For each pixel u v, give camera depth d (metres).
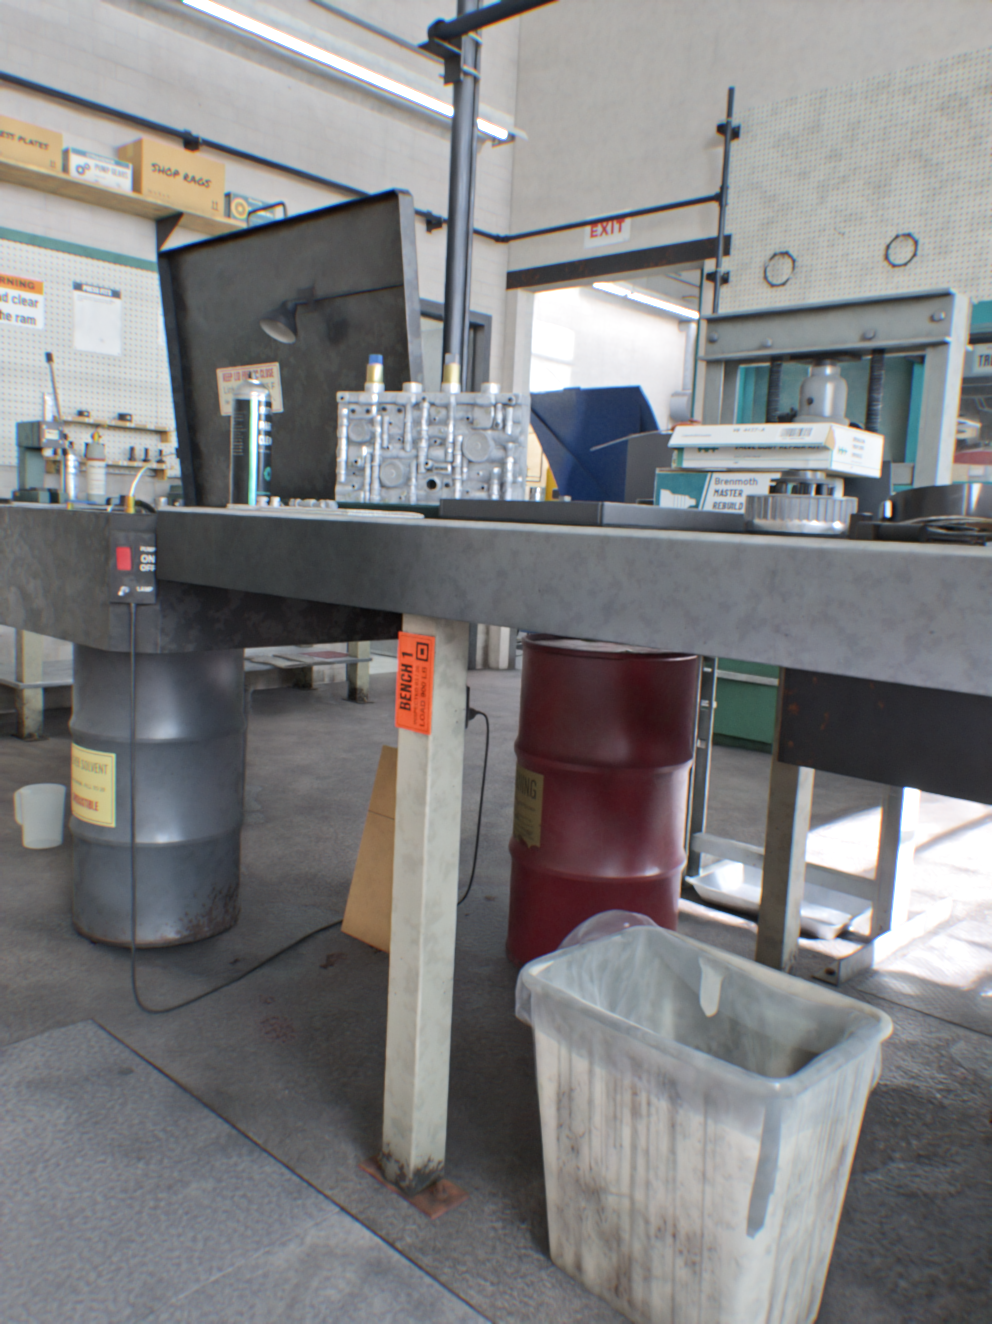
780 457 1.822
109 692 2.159
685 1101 1.136
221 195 4.766
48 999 1.974
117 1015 1.925
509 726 4.836
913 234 4.758
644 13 5.659
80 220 4.559
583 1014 1.215
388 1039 1.452
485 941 2.347
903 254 4.793
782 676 2.120
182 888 2.233
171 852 2.211
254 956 2.208
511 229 6.389
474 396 1.733
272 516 1.513
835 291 5.022
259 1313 1.228
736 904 2.595
